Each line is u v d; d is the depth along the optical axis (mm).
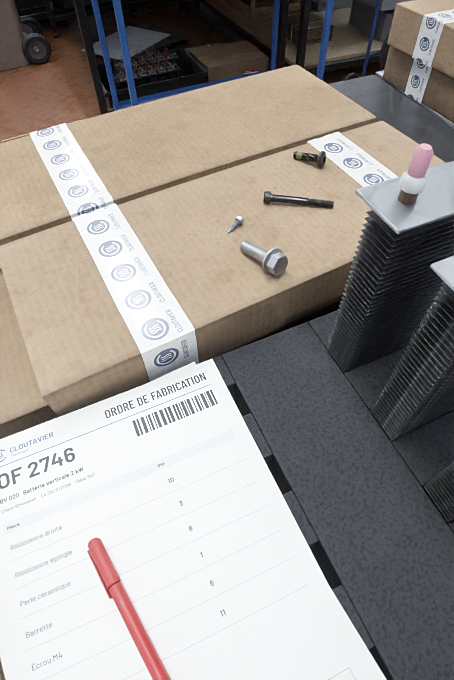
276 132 564
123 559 297
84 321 382
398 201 259
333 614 276
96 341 369
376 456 342
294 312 441
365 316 323
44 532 307
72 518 313
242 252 430
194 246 436
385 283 301
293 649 265
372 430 355
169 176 507
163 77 2384
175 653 265
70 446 345
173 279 410
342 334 368
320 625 272
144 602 282
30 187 499
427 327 266
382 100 868
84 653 264
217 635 270
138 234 449
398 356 397
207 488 326
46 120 2537
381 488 327
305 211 468
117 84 2523
